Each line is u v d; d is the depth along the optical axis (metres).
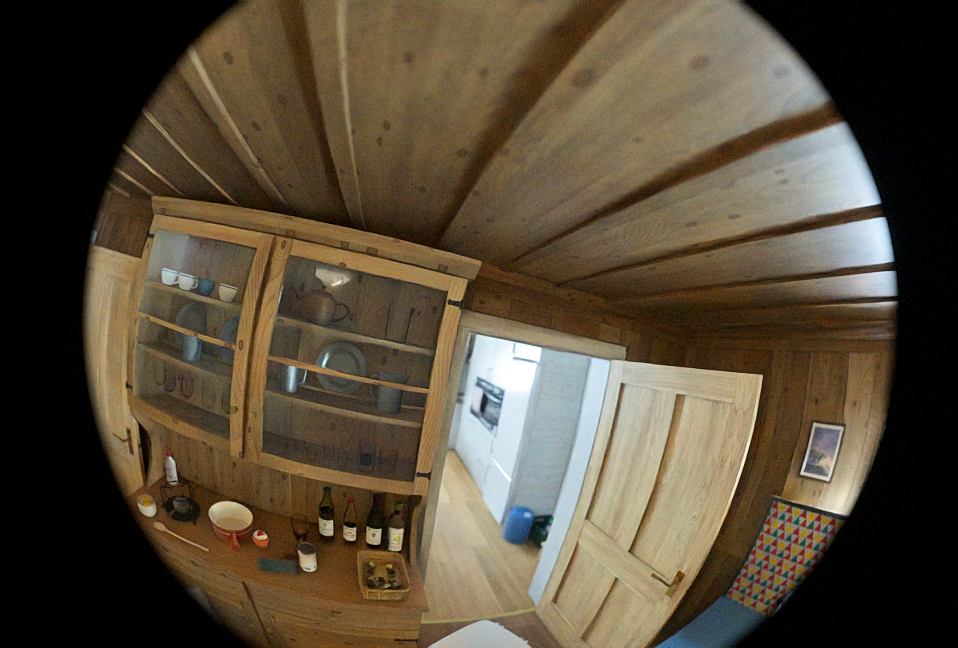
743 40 0.135
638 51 0.230
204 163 0.562
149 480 0.561
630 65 0.257
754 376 0.797
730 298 0.998
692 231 0.627
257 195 0.842
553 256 1.088
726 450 0.825
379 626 0.667
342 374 0.886
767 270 0.650
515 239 0.998
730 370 1.499
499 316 1.414
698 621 0.624
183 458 0.810
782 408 1.075
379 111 0.436
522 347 3.233
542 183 0.619
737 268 0.723
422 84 0.365
